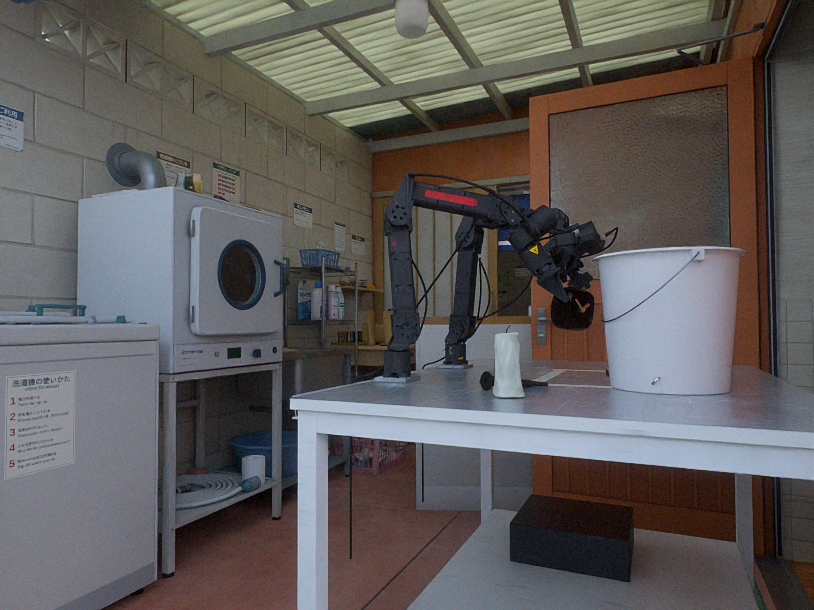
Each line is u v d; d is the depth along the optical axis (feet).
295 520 8.192
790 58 6.896
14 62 6.730
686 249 3.171
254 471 7.967
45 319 5.233
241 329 7.317
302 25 8.792
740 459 2.258
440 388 3.603
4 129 6.599
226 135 10.081
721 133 7.068
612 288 3.482
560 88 12.633
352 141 14.359
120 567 5.659
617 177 7.611
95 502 5.417
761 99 6.962
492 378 3.478
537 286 8.029
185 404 8.614
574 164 7.871
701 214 7.146
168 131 8.866
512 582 4.614
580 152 7.839
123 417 5.717
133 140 8.261
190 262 6.678
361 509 8.664
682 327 3.203
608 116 7.683
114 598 5.585
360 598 5.865
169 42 8.915
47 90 7.092
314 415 3.132
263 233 7.763
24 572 4.798
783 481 6.794
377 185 15.293
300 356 9.052
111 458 5.584
